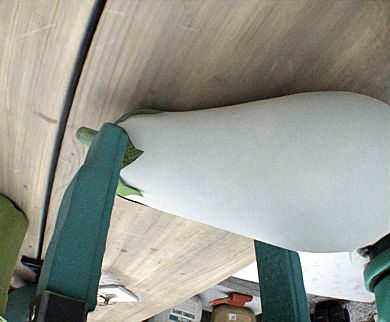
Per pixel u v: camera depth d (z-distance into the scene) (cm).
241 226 11.4
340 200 8.8
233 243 24.3
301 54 12.4
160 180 12.1
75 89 17.5
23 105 17.0
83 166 9.0
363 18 10.4
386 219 8.9
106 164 9.7
